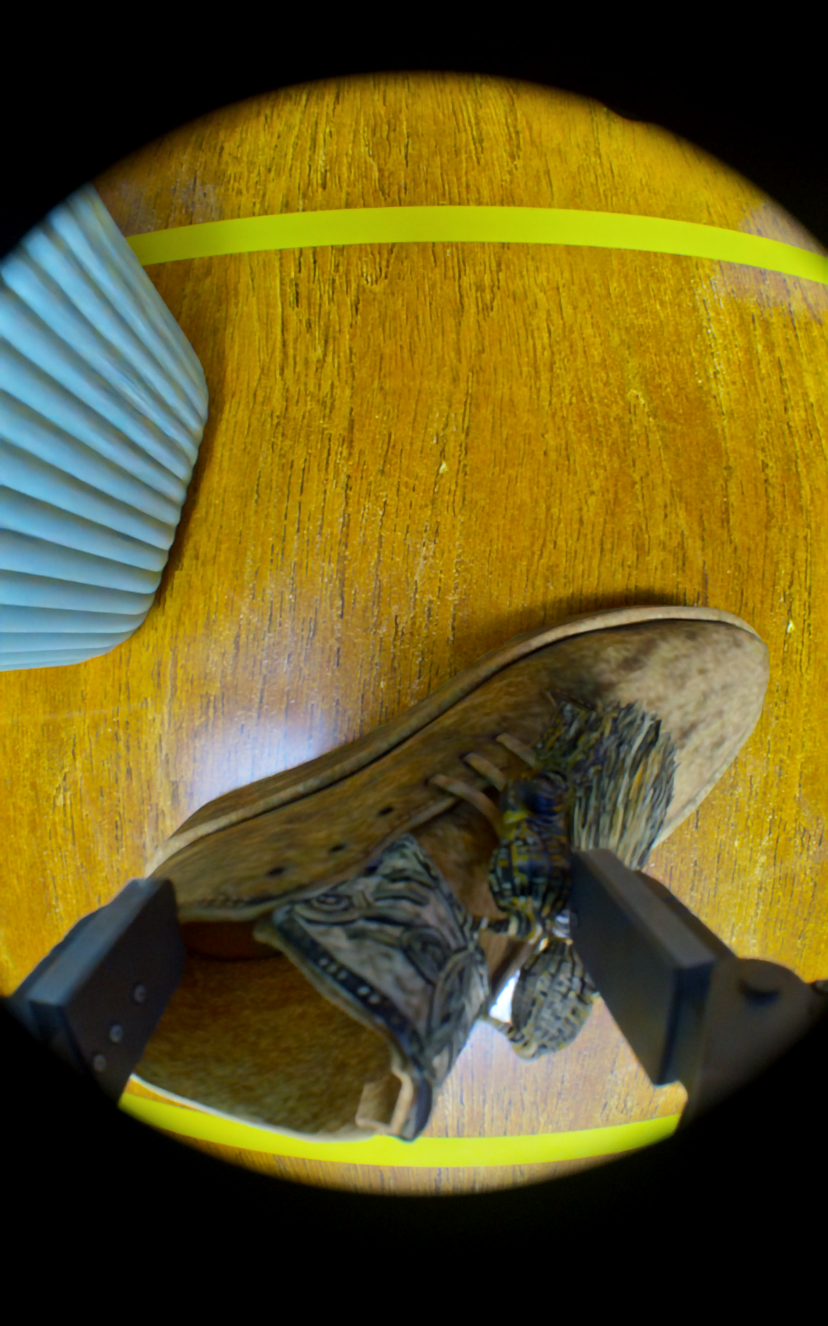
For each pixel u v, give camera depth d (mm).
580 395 241
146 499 190
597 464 239
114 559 184
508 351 244
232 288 253
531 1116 221
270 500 244
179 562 244
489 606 237
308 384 247
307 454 245
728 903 224
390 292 249
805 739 227
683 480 237
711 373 240
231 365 250
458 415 243
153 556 207
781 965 52
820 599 231
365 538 241
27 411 121
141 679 242
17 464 123
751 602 232
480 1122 222
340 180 254
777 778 227
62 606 162
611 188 248
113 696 242
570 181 249
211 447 247
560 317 244
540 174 250
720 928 224
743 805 227
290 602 241
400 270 249
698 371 240
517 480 240
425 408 244
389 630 238
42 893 238
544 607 236
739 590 233
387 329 247
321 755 236
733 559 234
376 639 238
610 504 238
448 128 255
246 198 256
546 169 250
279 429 246
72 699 243
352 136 257
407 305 248
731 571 234
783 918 222
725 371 239
